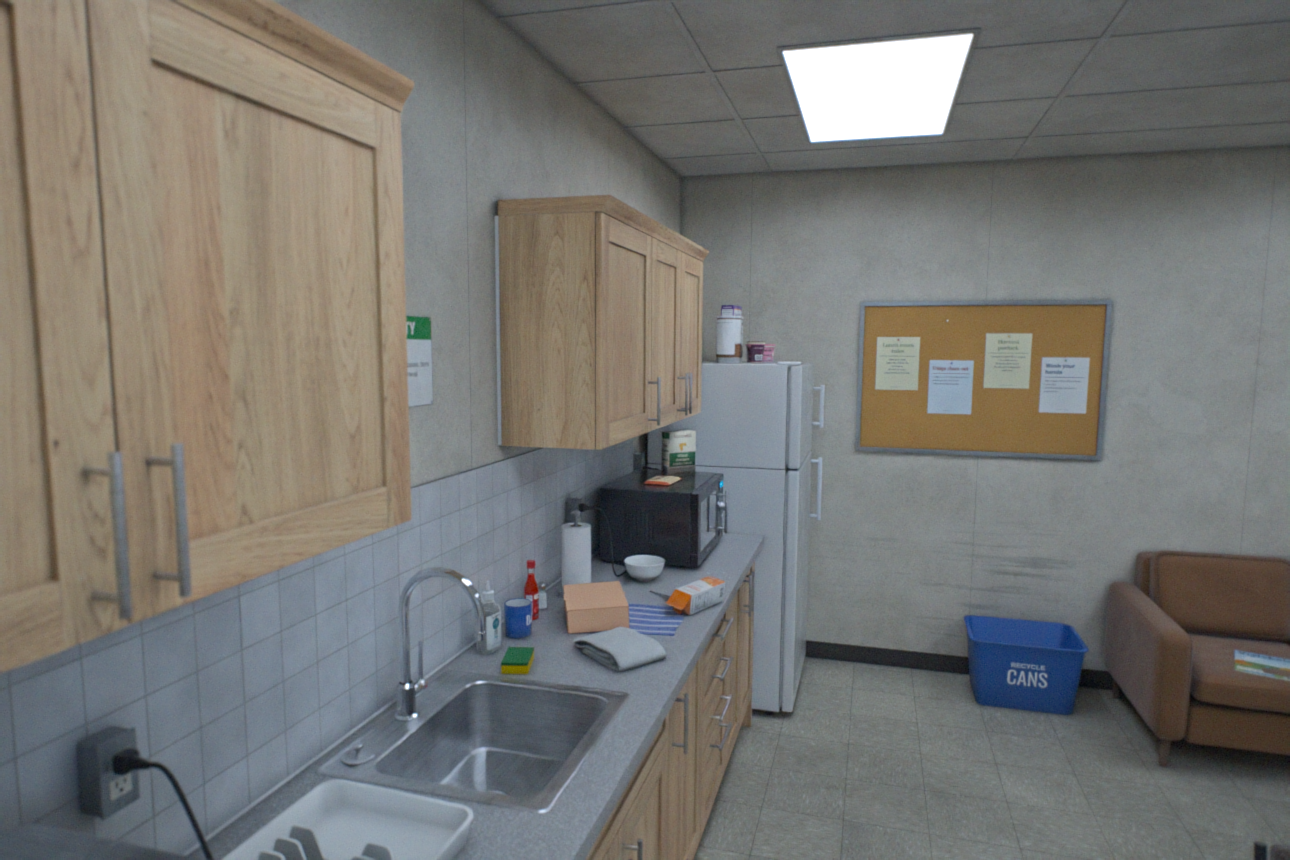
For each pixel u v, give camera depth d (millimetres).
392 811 1445
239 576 1012
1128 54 2601
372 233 1264
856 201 4283
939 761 3465
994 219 4113
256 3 977
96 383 817
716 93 3026
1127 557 4113
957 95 3014
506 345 2393
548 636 2379
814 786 3262
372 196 1261
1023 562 4250
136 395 861
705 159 4098
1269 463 3901
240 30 980
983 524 4283
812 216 4352
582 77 2855
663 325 3008
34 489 768
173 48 891
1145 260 3951
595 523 3312
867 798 3178
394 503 1335
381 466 1310
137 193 854
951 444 4275
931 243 4205
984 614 4331
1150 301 3963
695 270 3462
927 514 4355
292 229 1092
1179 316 3937
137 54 848
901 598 4440
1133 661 3662
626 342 2570
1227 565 3748
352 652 1772
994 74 2798
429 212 2019
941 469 4311
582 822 1453
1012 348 4144
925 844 2887
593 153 3144
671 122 3423
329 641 1695
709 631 2459
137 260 857
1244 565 3733
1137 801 3171
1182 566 3799
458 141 2143
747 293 4490
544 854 1361
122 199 837
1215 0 2196
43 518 778
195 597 947
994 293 4149
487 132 2298
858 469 4428
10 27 731
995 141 3706
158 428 889
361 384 1251
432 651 2100
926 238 4209
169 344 909
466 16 2160
